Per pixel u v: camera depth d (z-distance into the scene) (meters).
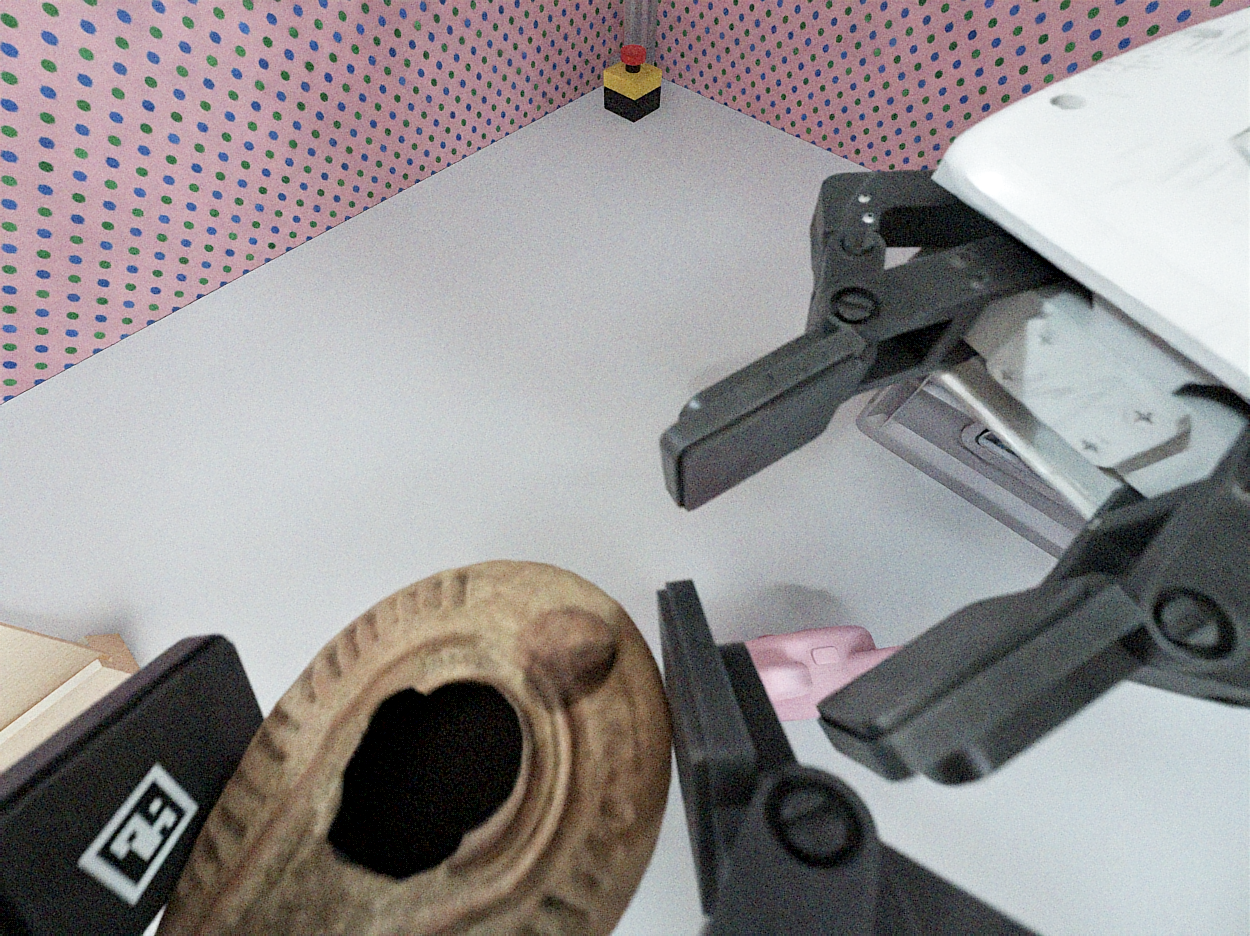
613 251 0.610
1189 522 0.067
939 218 0.108
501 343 0.531
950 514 0.443
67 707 0.332
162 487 0.438
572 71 0.756
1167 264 0.067
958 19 0.548
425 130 0.637
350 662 0.082
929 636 0.084
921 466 0.460
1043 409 0.096
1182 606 0.063
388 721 0.099
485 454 0.463
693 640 0.071
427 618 0.084
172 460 0.452
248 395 0.490
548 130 0.745
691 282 0.586
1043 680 0.059
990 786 0.341
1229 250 0.066
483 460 0.459
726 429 0.080
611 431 0.479
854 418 0.493
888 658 0.087
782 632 0.389
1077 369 0.086
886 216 0.109
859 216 0.107
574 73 0.761
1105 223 0.071
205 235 0.524
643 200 0.664
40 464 0.446
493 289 0.572
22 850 0.055
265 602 0.391
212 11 0.430
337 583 0.400
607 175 0.690
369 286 0.570
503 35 0.641
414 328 0.539
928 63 0.591
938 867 0.318
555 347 0.530
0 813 0.055
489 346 0.529
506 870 0.068
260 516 0.427
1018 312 0.093
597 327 0.546
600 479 0.453
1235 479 0.067
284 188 0.554
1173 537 0.067
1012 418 0.107
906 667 0.074
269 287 0.565
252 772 0.076
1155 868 0.320
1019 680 0.059
